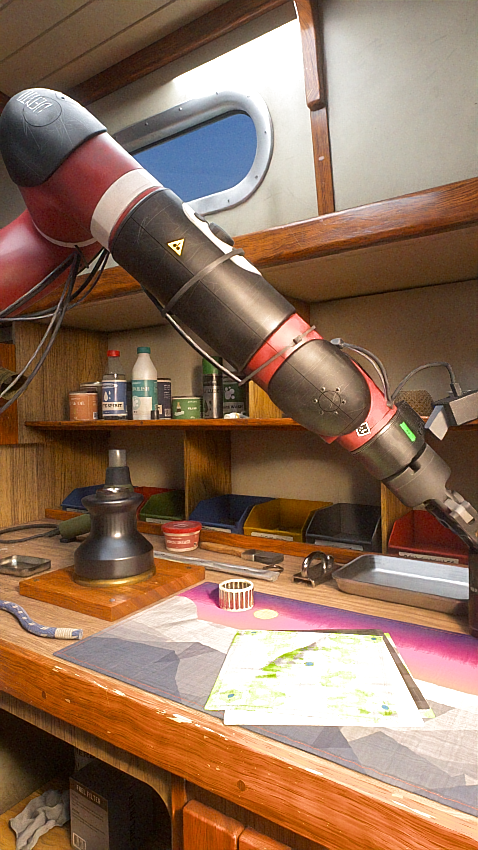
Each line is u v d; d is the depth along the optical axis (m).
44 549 1.153
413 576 0.902
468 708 0.508
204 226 0.519
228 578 0.924
